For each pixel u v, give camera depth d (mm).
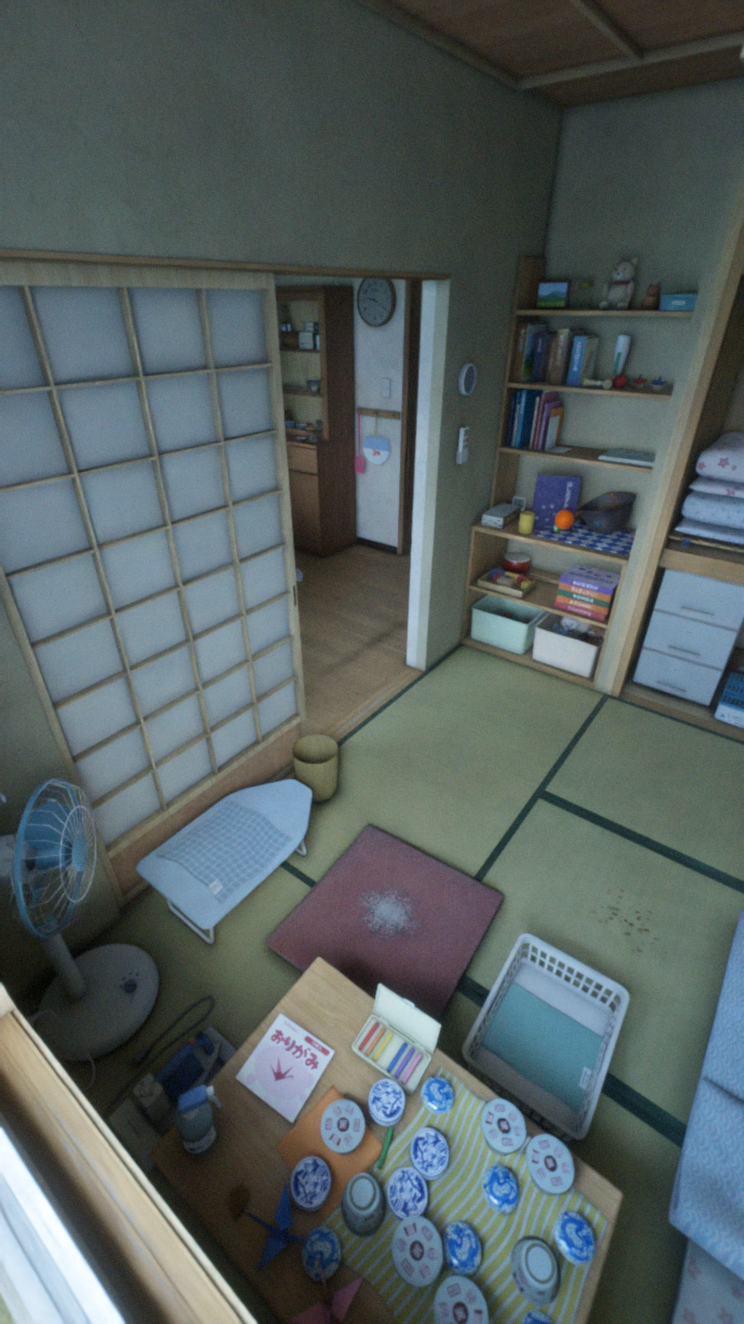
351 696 3154
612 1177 1420
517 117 2339
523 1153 1178
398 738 2845
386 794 2522
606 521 2962
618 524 2967
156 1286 674
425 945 1859
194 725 2084
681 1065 1628
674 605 2937
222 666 2100
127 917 2021
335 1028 1382
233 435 1805
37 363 1309
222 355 1681
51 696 1603
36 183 1154
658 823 2381
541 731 2889
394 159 1887
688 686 3071
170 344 1545
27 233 1169
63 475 1416
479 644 3551
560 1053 1648
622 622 2938
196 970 1861
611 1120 1519
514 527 3192
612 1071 1616
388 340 4131
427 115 1940
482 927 1931
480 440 2982
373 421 4498
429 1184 1137
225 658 2099
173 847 2004
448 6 1688
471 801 2486
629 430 2981
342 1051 1340
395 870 2099
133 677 1802
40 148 1140
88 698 1699
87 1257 693
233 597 2031
